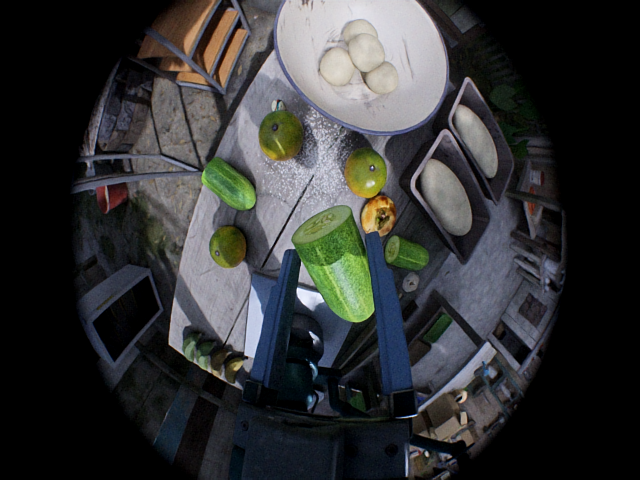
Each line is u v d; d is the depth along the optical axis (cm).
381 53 19.1
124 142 79.7
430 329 132.1
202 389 135.6
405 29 18.7
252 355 43.0
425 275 38.7
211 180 25.3
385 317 8.0
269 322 10.2
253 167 30.4
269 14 75.0
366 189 26.6
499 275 147.4
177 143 98.1
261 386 7.4
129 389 74.9
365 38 17.7
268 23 77.6
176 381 123.2
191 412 109.5
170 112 90.3
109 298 73.4
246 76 89.4
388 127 21.6
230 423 127.3
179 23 38.6
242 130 28.3
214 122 96.9
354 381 177.7
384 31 20.8
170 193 108.3
